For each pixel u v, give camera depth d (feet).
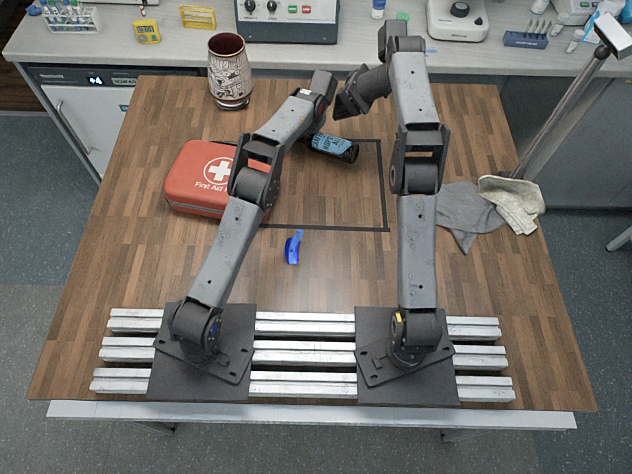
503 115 4.051
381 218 3.402
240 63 3.604
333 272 3.140
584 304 6.145
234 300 3.009
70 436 5.118
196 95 4.117
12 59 4.372
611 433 5.251
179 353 2.623
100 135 5.365
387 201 3.492
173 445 5.086
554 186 6.170
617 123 5.087
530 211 3.411
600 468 5.048
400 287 2.378
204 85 4.195
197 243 3.248
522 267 3.193
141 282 3.069
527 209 3.421
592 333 5.918
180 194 3.166
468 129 3.945
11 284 6.139
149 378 2.574
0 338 5.724
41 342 5.706
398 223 2.406
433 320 2.298
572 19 4.654
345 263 3.182
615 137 5.290
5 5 9.370
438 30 4.439
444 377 2.610
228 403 2.659
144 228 3.310
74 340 2.838
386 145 3.820
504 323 2.958
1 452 5.017
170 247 3.225
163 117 3.951
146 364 2.764
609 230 6.827
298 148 3.781
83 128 5.263
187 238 3.270
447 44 4.526
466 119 4.014
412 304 2.302
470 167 3.702
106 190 3.496
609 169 5.822
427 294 2.312
